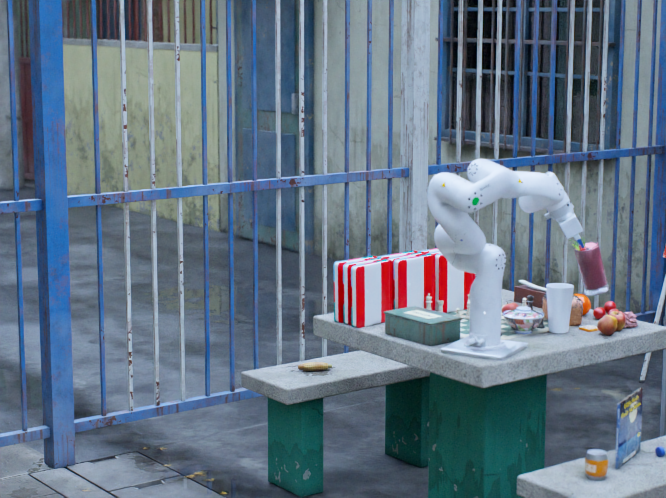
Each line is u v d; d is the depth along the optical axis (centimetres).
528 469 468.9
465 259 424.2
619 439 406.8
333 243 988.3
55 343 533.2
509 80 830.7
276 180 586.9
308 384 499.5
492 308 422.6
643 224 760.1
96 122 534.8
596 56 774.4
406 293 468.8
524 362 420.5
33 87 521.1
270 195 1033.1
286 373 514.3
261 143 1035.7
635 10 749.6
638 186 760.2
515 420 461.9
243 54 1042.9
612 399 637.4
